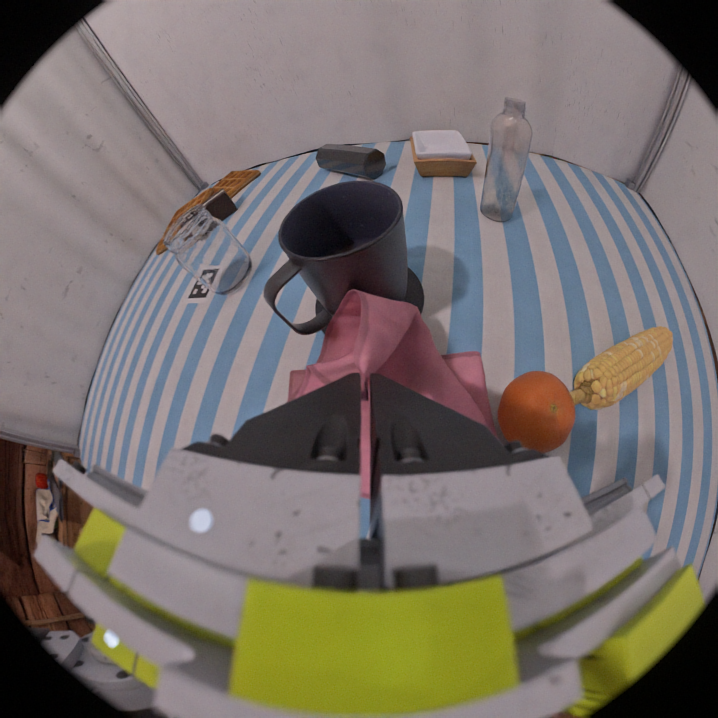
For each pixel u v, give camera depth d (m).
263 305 0.277
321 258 0.121
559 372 0.170
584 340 0.172
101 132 0.199
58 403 0.272
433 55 0.192
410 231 0.268
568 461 0.141
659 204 0.164
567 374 0.167
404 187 0.308
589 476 0.128
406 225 0.273
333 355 0.221
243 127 0.387
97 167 0.241
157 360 0.301
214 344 0.275
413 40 0.173
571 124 0.202
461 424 0.060
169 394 0.267
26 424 0.178
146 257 0.479
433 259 0.245
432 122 0.331
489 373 0.188
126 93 0.183
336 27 0.159
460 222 0.258
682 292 0.134
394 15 0.130
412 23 0.140
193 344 0.287
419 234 0.263
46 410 0.236
